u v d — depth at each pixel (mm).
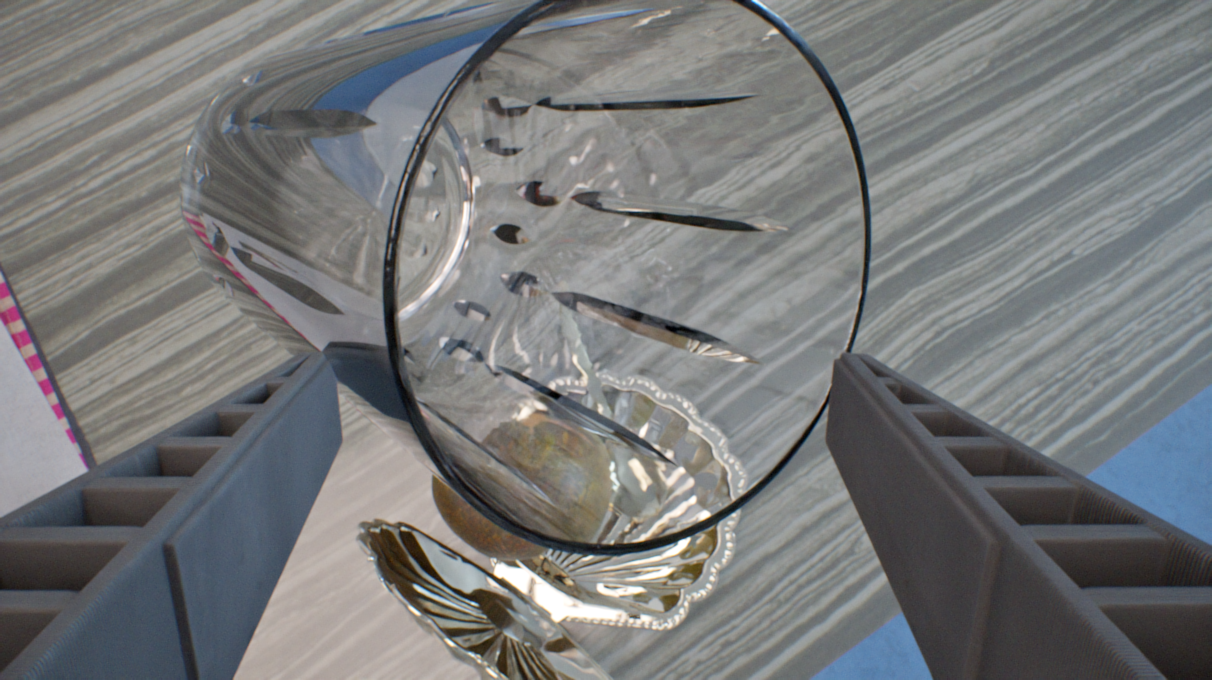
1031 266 539
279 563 108
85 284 516
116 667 72
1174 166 561
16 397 493
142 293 516
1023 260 540
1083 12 590
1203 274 541
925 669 476
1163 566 82
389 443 497
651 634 474
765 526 491
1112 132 566
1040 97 571
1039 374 521
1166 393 520
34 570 80
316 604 472
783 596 482
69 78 552
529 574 462
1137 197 554
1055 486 91
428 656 467
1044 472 96
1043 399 516
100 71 554
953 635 90
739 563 485
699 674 469
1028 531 82
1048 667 73
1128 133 566
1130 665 63
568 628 473
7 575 80
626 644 472
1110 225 548
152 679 79
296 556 479
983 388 517
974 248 541
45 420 490
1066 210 550
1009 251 541
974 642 86
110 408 497
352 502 487
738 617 478
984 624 85
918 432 104
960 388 517
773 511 494
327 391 128
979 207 549
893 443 107
